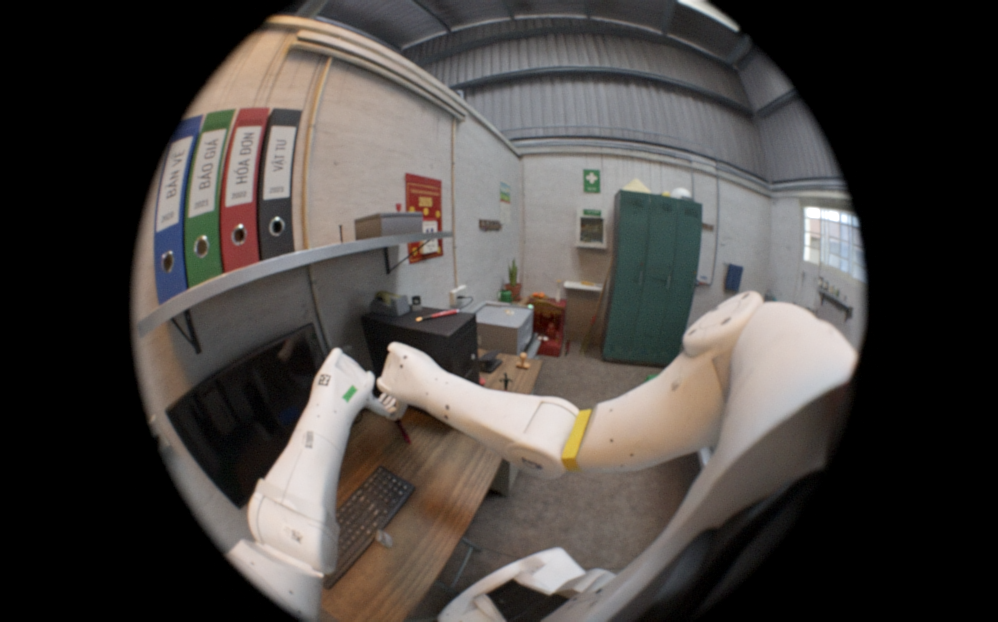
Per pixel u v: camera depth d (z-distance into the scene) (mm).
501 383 947
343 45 270
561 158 2200
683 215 1575
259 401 299
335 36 220
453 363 616
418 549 299
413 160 915
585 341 2450
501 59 1969
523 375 999
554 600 133
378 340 700
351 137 571
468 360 703
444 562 276
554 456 229
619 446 180
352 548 239
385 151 746
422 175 1001
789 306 60
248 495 161
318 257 366
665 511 716
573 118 2065
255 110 114
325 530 104
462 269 1530
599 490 1001
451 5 1128
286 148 229
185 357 143
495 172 1819
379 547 277
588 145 1997
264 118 146
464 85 2186
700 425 125
